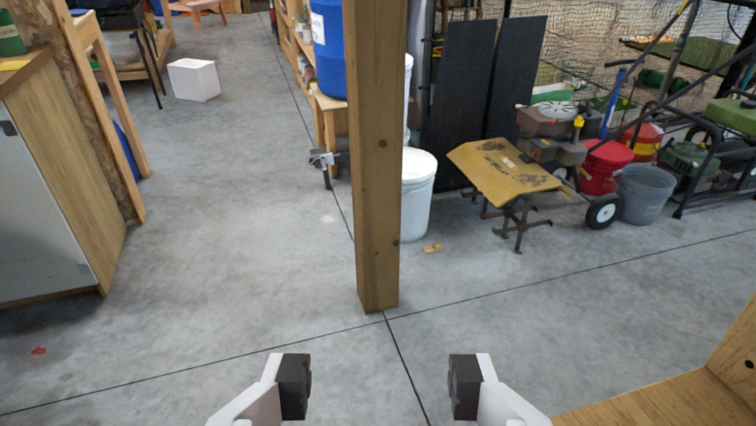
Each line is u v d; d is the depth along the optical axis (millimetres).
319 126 2771
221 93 3771
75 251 1591
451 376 162
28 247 1529
